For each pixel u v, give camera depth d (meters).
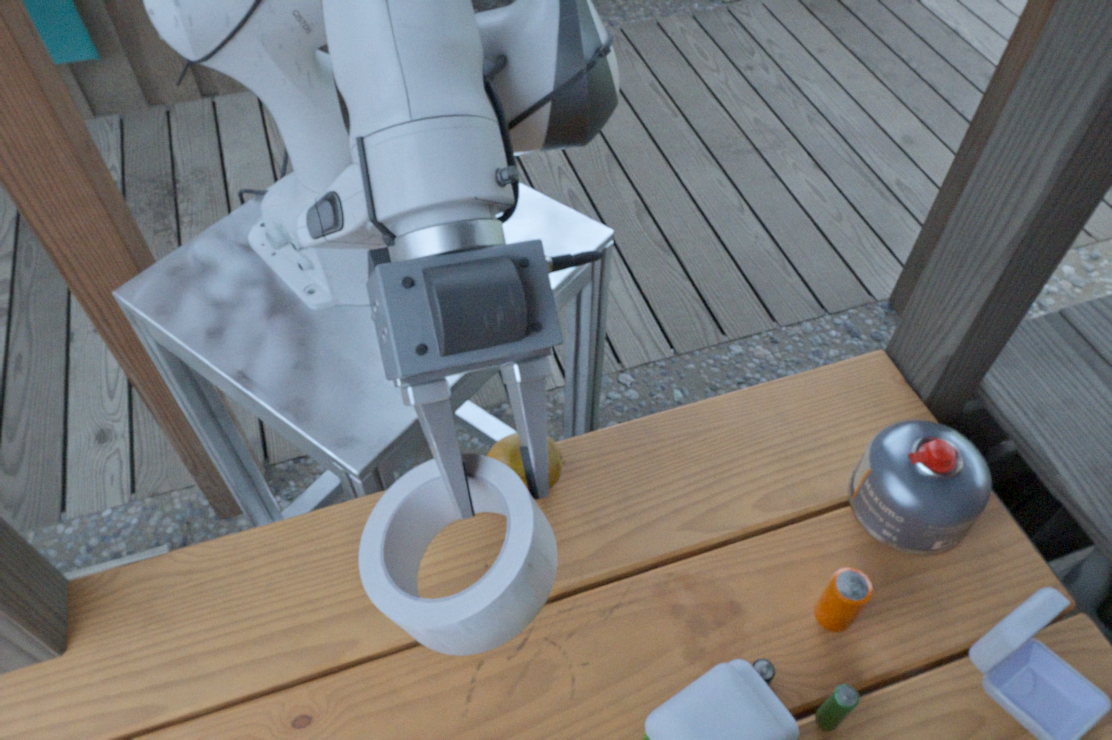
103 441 1.671
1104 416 0.717
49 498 1.590
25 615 0.517
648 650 0.562
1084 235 2.063
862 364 0.716
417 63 0.453
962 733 0.531
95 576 0.592
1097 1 0.460
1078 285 1.957
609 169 2.210
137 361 1.202
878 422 0.679
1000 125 0.547
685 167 2.218
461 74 0.466
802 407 0.688
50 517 1.565
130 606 0.579
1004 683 0.544
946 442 0.582
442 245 0.460
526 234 0.997
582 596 0.586
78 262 1.048
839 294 1.934
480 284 0.447
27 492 1.598
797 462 0.655
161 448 1.661
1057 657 0.540
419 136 0.450
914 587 0.591
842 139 2.297
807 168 2.218
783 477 0.646
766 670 0.504
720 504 0.631
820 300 1.922
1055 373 0.746
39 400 1.732
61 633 0.559
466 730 0.530
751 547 0.610
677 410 0.685
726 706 0.423
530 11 0.532
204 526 1.559
